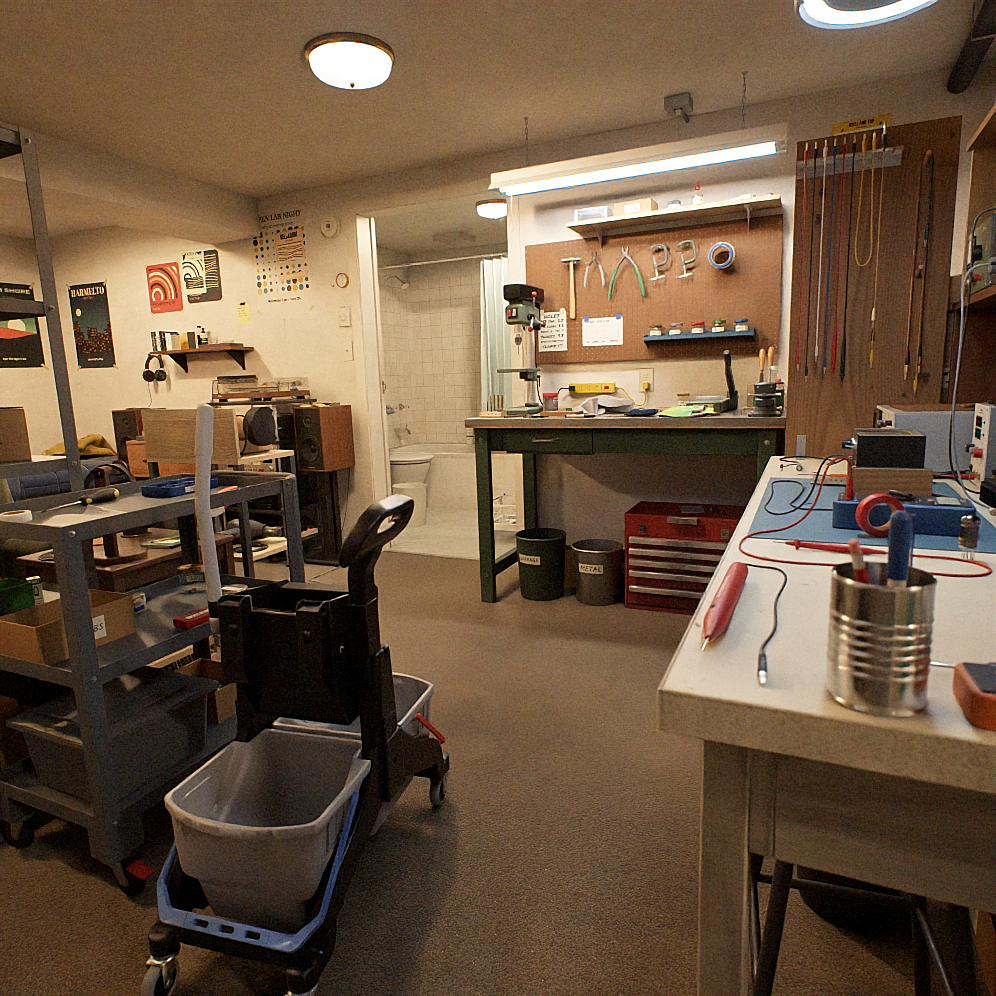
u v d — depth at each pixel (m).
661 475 3.301
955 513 0.930
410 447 6.053
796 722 0.484
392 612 3.059
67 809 1.389
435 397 6.177
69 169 3.032
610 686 2.265
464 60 2.380
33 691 2.239
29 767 1.583
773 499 1.243
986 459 1.229
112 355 4.818
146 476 4.241
